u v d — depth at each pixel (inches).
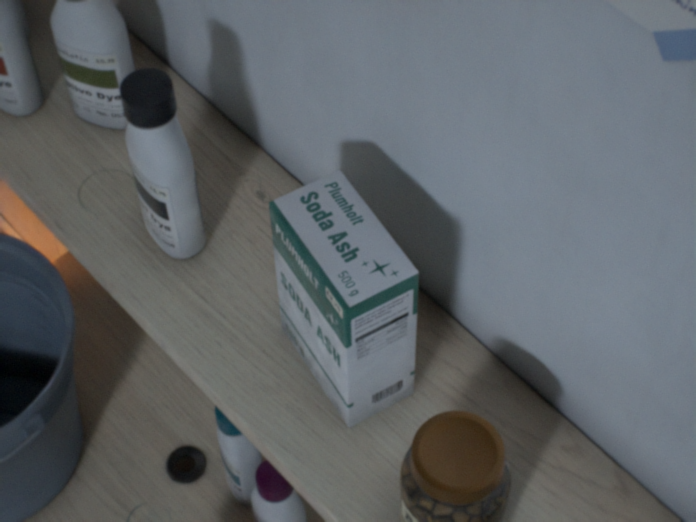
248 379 37.71
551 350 35.38
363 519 35.07
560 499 35.33
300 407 37.13
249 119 42.51
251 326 38.79
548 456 36.09
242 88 41.56
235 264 40.14
